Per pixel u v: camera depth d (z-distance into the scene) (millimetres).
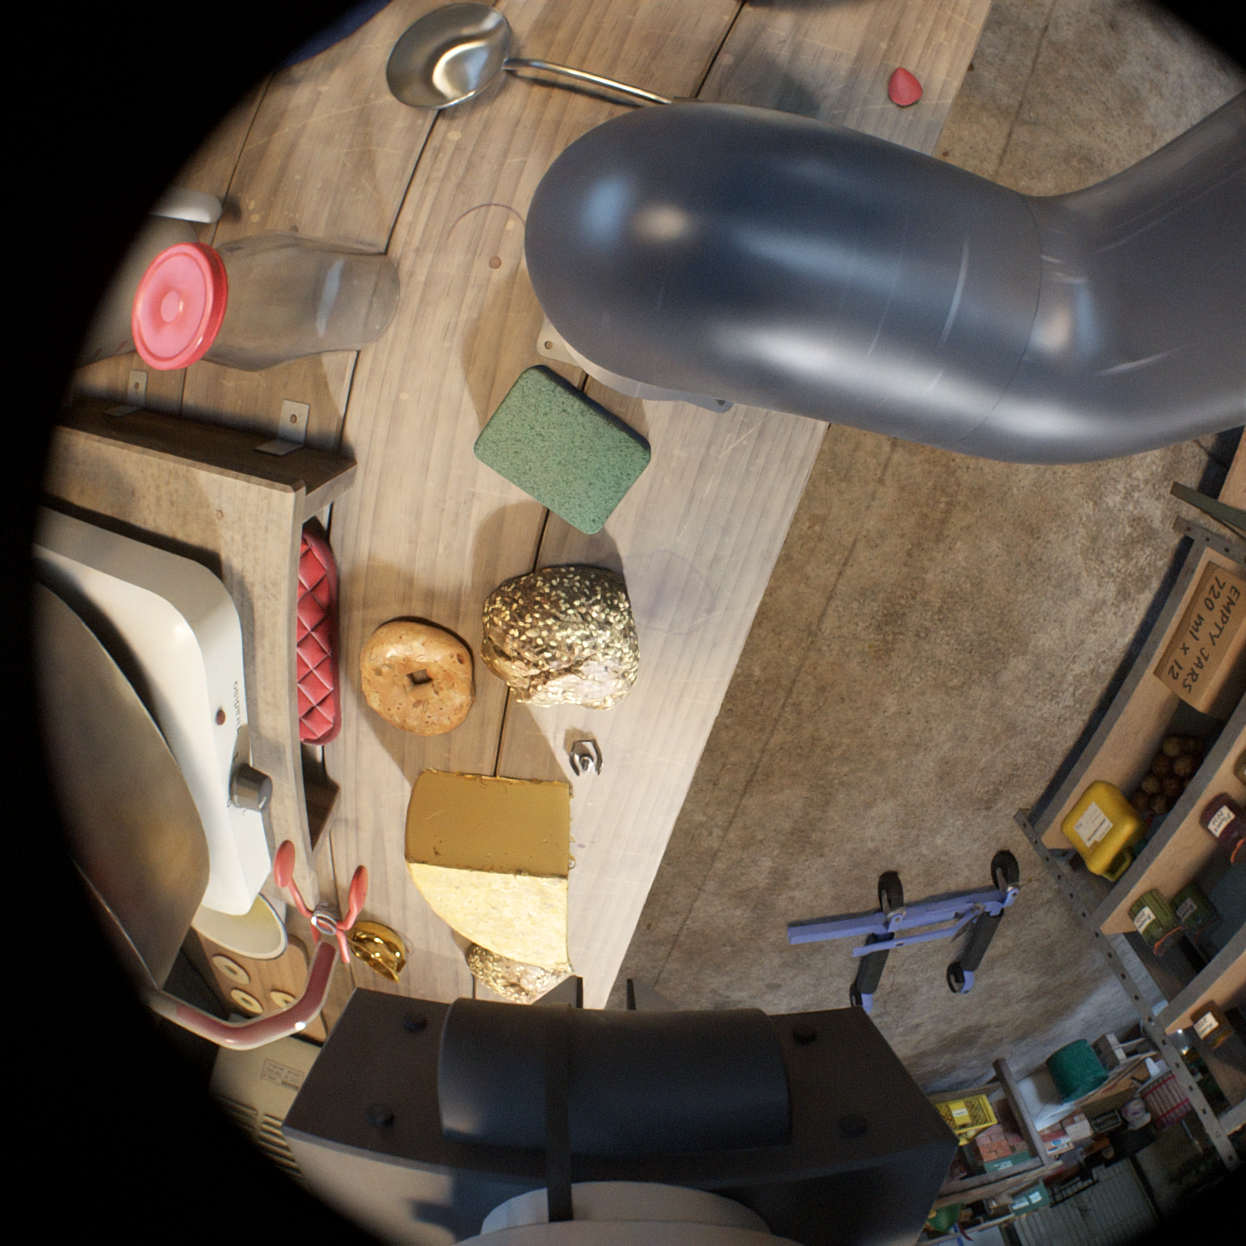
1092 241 118
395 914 542
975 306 123
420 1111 87
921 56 305
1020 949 2195
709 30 283
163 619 207
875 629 1427
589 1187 76
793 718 1492
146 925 163
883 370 134
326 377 337
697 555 439
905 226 115
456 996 614
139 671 210
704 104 112
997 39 879
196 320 151
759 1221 83
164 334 148
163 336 148
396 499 383
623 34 275
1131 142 1004
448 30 236
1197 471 1401
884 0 282
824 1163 91
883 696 1510
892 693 1511
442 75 261
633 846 541
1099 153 1016
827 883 1770
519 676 422
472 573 415
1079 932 2253
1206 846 1306
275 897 364
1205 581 1352
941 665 1502
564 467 366
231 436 320
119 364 278
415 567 405
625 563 432
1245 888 1346
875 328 125
